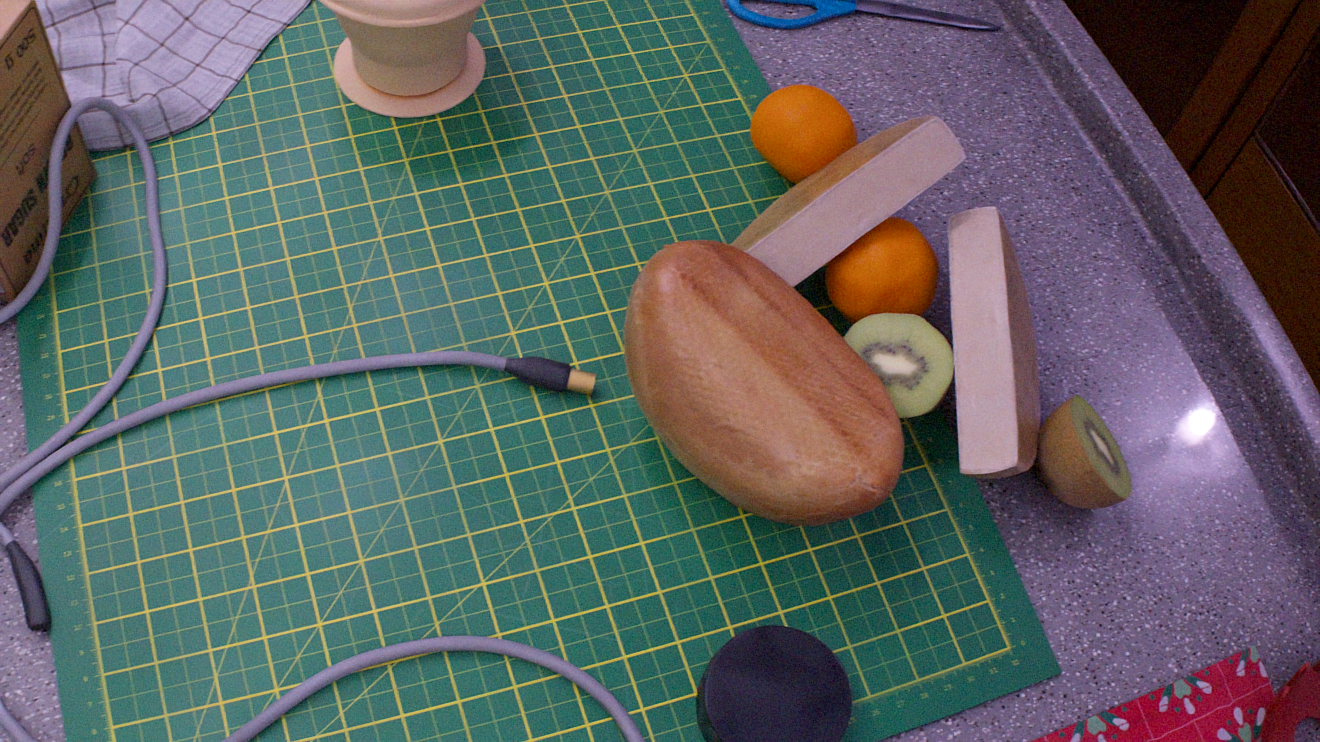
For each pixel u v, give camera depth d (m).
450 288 0.622
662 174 0.664
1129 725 0.516
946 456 0.582
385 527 0.556
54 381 0.588
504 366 0.589
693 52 0.713
